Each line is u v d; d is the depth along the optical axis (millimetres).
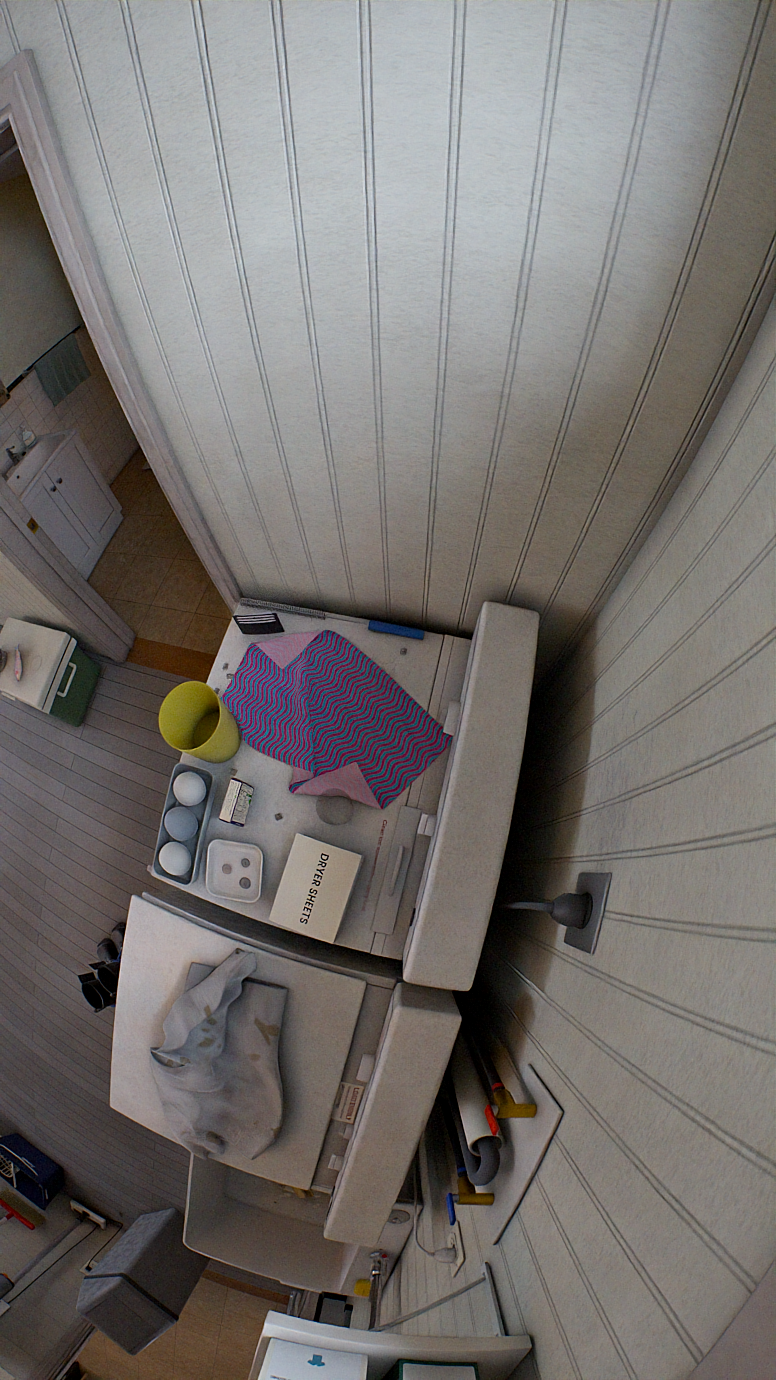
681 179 137
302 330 421
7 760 1766
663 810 433
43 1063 1086
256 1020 636
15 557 1126
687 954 287
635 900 427
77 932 1457
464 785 711
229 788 806
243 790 821
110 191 182
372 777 889
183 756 900
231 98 109
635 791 522
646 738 528
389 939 766
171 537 2296
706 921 282
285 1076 612
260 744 912
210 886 781
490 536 728
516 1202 254
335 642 1000
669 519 537
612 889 497
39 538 1223
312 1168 500
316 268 333
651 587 589
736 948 227
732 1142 106
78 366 1667
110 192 183
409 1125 468
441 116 142
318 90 115
